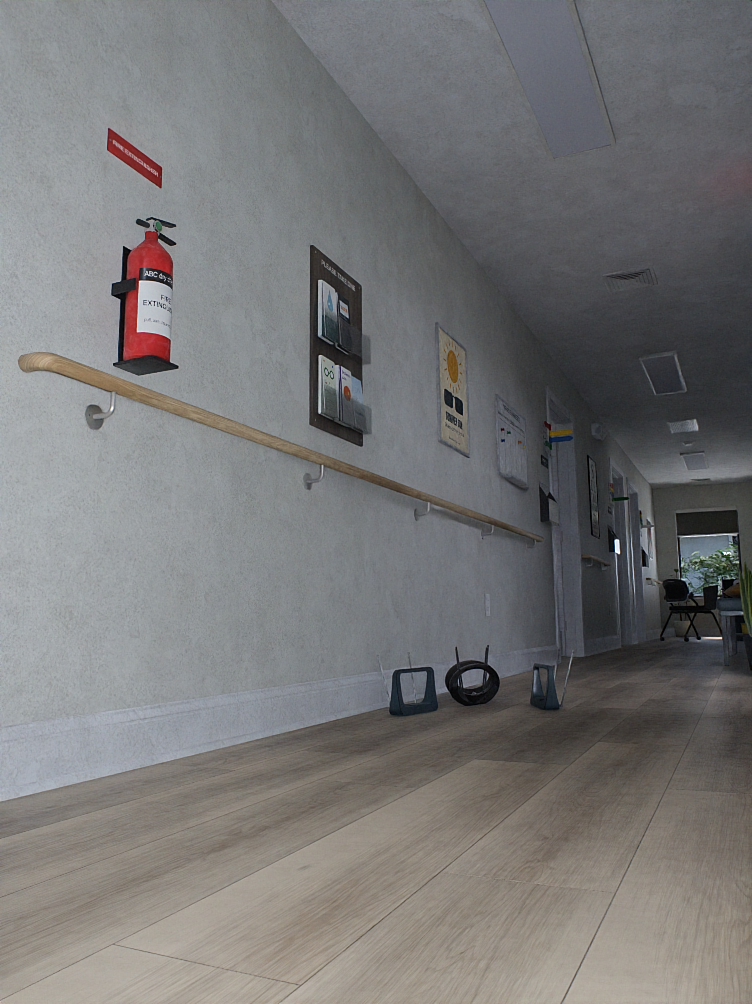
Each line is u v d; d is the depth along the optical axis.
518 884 1.006
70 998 0.704
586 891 0.975
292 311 2.706
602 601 7.970
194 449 2.163
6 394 1.612
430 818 1.350
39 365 1.631
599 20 2.831
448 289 4.251
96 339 1.855
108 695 1.807
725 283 5.118
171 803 1.477
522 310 5.558
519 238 4.496
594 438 8.249
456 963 0.774
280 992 0.716
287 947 0.817
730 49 2.975
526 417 5.623
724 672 4.677
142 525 1.954
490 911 0.913
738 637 10.122
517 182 3.912
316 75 3.003
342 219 3.119
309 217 2.868
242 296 2.433
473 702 3.107
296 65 2.861
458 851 1.155
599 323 5.814
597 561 7.510
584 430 7.739
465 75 3.126
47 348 1.719
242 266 2.444
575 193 4.017
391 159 3.641
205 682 2.132
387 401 3.391
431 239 4.062
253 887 1.005
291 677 2.529
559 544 6.985
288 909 0.927
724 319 5.745
